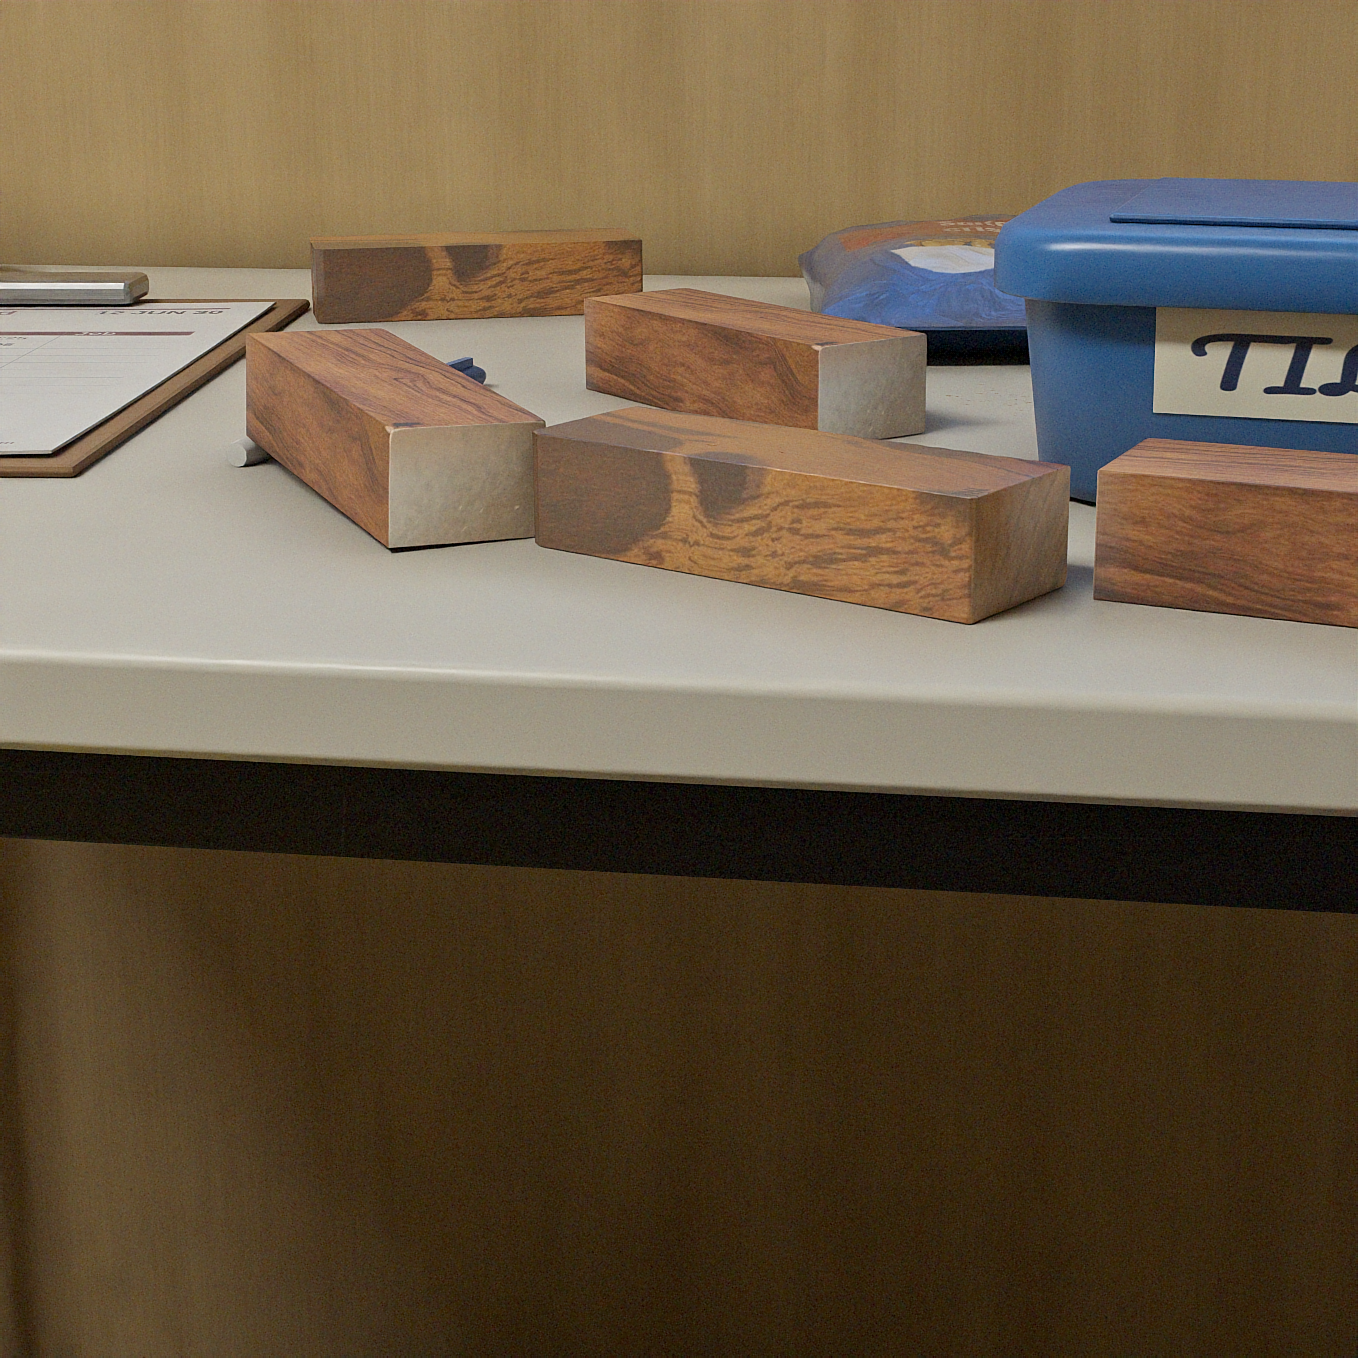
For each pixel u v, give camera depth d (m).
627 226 1.135
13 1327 1.358
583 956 1.239
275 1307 1.326
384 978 1.261
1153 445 0.609
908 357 0.771
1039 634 0.563
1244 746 0.517
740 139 1.116
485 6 1.118
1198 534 0.576
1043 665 0.540
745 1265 1.272
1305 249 0.632
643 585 0.606
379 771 0.606
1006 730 0.525
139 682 0.555
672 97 1.116
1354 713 0.513
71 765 0.620
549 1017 1.252
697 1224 1.270
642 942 1.232
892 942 1.210
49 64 1.159
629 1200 1.273
